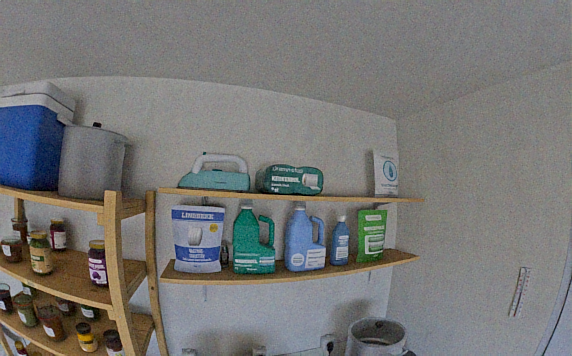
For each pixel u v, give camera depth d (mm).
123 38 548
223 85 979
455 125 919
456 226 877
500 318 532
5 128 319
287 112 1080
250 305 938
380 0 443
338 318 1091
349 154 1185
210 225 772
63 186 445
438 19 455
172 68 806
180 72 846
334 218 1124
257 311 946
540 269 432
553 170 443
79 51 532
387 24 532
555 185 431
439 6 406
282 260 994
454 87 809
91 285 444
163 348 709
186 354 752
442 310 838
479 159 790
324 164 1127
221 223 799
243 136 996
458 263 827
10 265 264
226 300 903
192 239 729
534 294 422
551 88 420
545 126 472
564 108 375
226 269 808
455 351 674
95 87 750
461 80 738
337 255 935
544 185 480
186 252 713
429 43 572
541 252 448
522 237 547
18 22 202
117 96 796
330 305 1080
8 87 311
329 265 937
